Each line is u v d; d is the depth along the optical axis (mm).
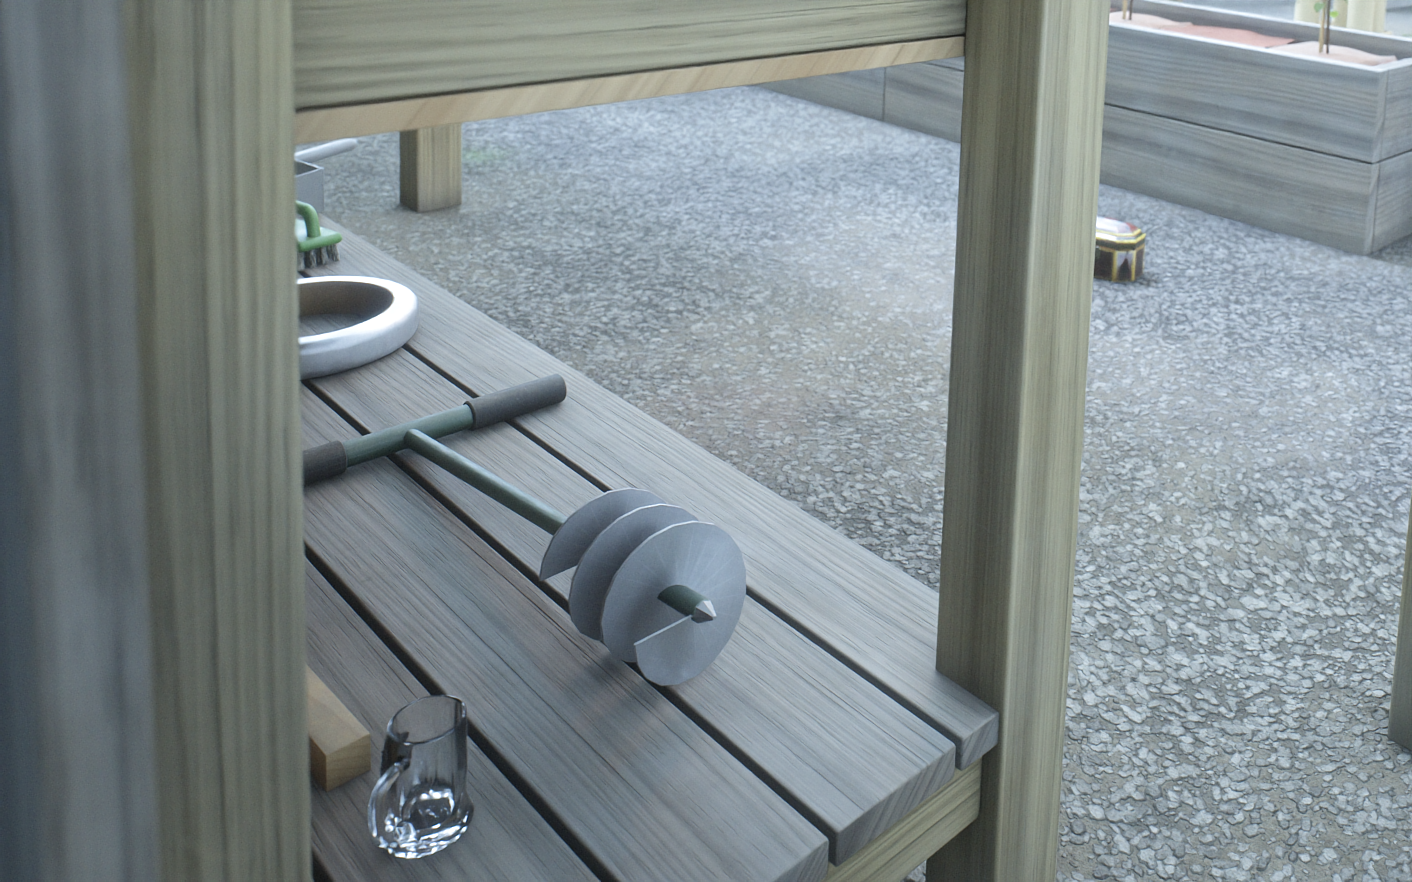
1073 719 1147
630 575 827
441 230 2373
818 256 2356
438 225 2401
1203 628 1294
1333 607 1344
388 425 1175
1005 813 849
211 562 447
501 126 3187
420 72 551
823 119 3479
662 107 3507
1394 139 2597
